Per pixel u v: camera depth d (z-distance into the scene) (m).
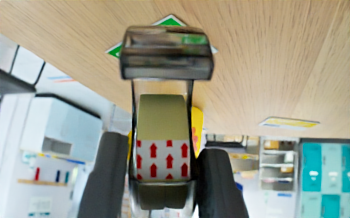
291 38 0.153
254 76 0.219
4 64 1.555
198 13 0.144
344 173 3.116
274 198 3.770
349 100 0.237
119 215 0.065
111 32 0.176
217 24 0.153
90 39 0.189
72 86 2.587
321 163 3.283
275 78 0.217
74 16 0.159
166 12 0.147
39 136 2.751
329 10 0.120
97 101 3.066
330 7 0.117
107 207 0.064
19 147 2.804
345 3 0.111
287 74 0.205
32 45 0.206
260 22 0.143
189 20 0.153
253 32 0.155
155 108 0.093
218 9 0.138
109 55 0.214
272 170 3.914
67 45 0.202
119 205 0.067
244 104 0.300
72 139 3.211
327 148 3.318
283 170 3.628
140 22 0.161
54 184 3.380
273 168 3.919
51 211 3.300
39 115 2.866
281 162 3.906
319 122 0.332
